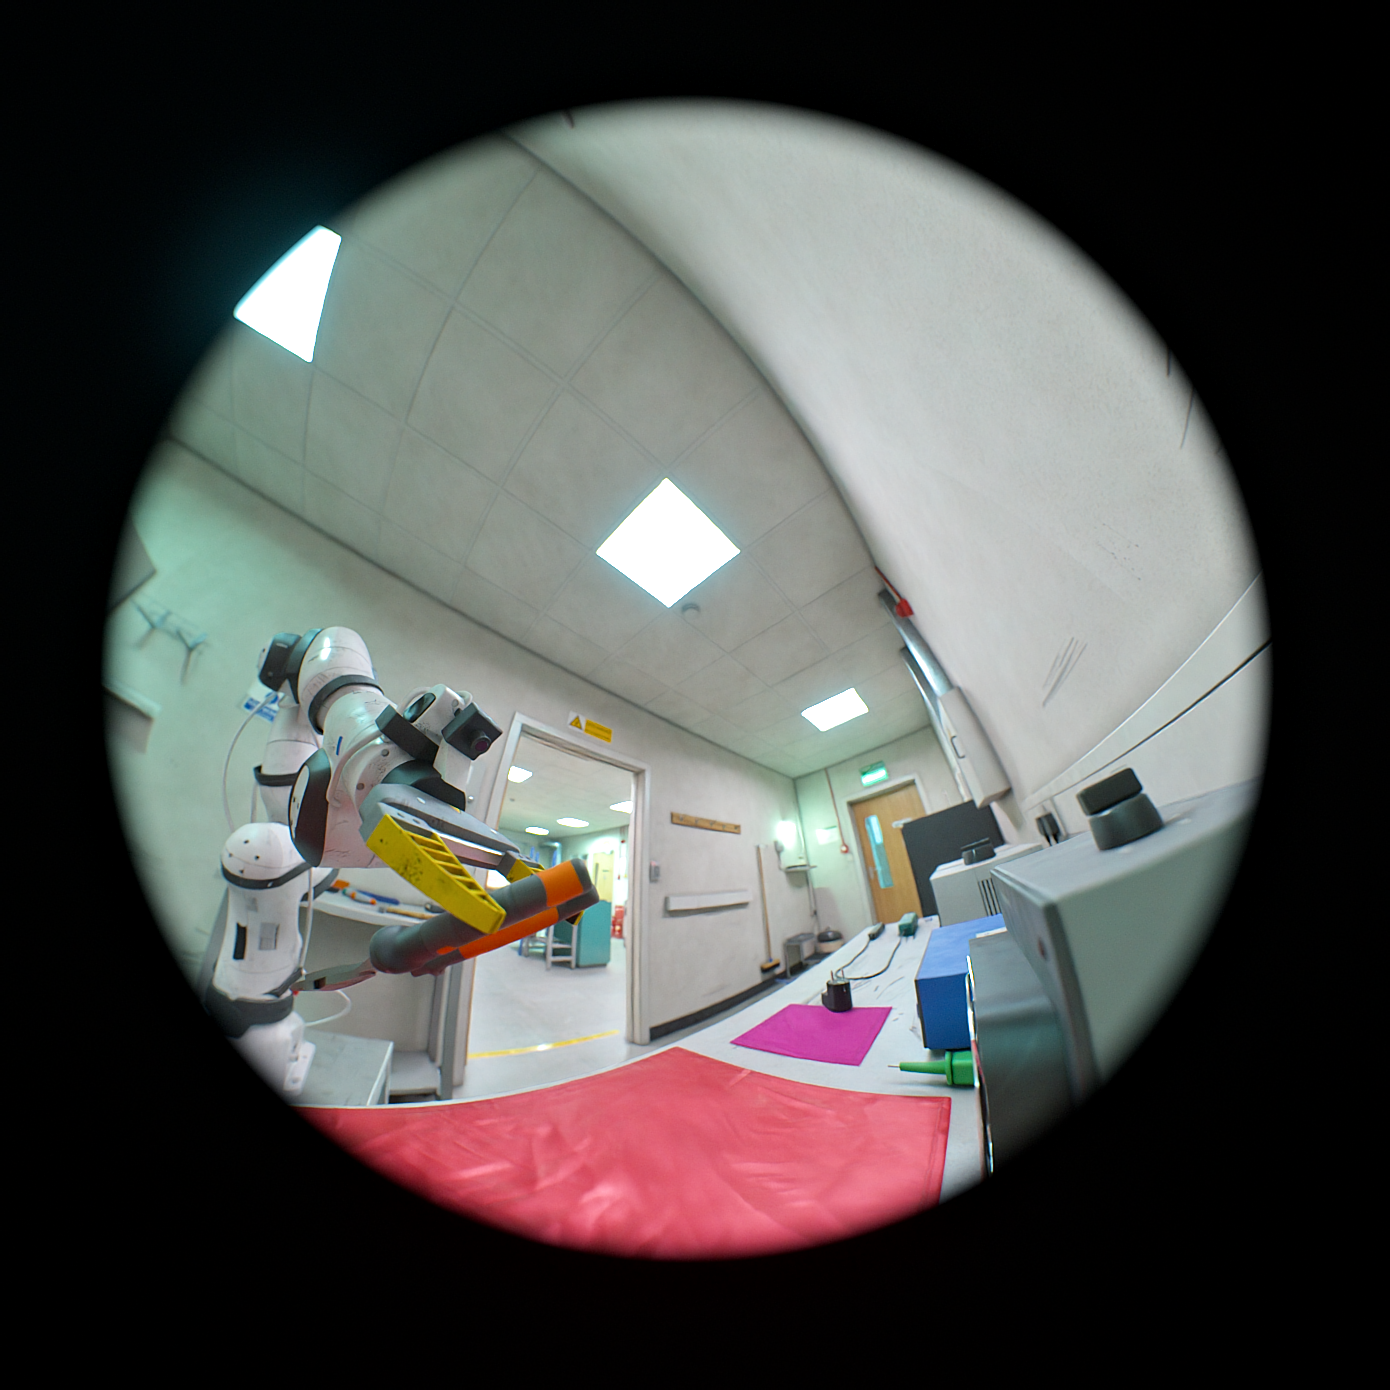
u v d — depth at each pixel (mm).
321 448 814
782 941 2586
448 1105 90
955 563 575
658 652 2217
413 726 181
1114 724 224
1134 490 99
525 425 1016
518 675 1988
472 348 721
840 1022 249
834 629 2068
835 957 548
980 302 113
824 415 725
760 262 301
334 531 1174
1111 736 197
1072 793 319
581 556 1580
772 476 1266
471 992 958
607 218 437
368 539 1276
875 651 2258
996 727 801
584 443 1117
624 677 2432
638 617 1952
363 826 94
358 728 181
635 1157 80
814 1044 212
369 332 534
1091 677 254
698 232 315
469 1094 545
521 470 1174
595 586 1745
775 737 3354
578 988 2133
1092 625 221
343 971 71
